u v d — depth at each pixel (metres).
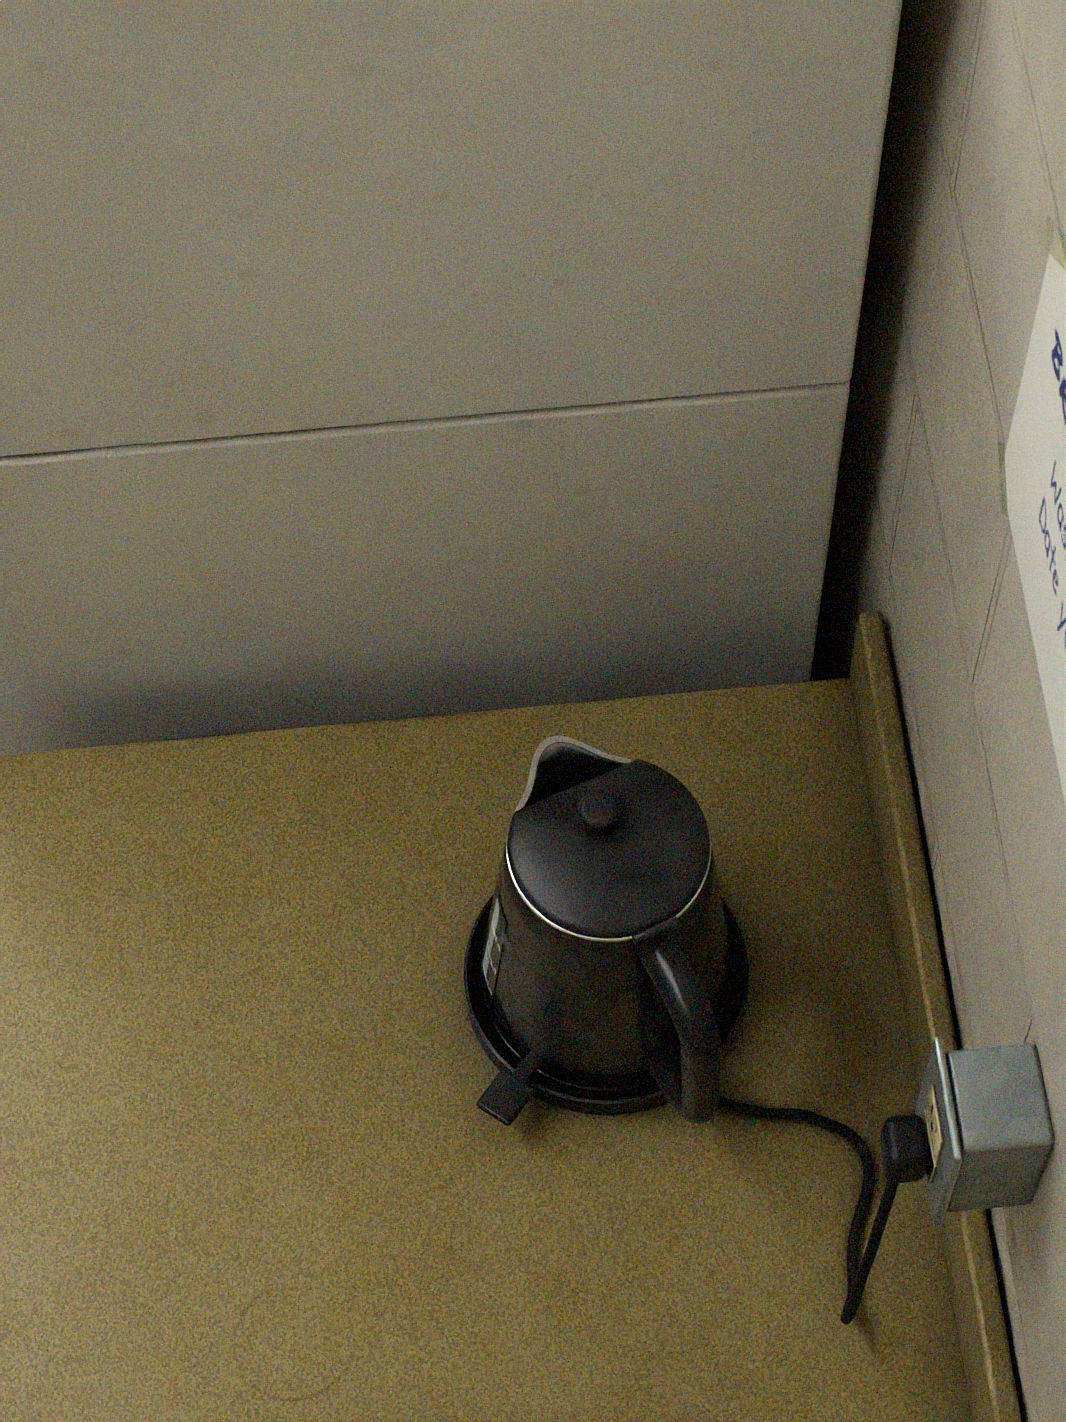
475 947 2.074
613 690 2.288
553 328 1.877
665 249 1.817
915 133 1.832
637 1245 2.001
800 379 1.951
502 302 1.848
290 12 1.606
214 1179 2.024
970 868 1.882
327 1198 2.017
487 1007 2.061
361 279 1.814
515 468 2.010
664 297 1.860
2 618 2.113
